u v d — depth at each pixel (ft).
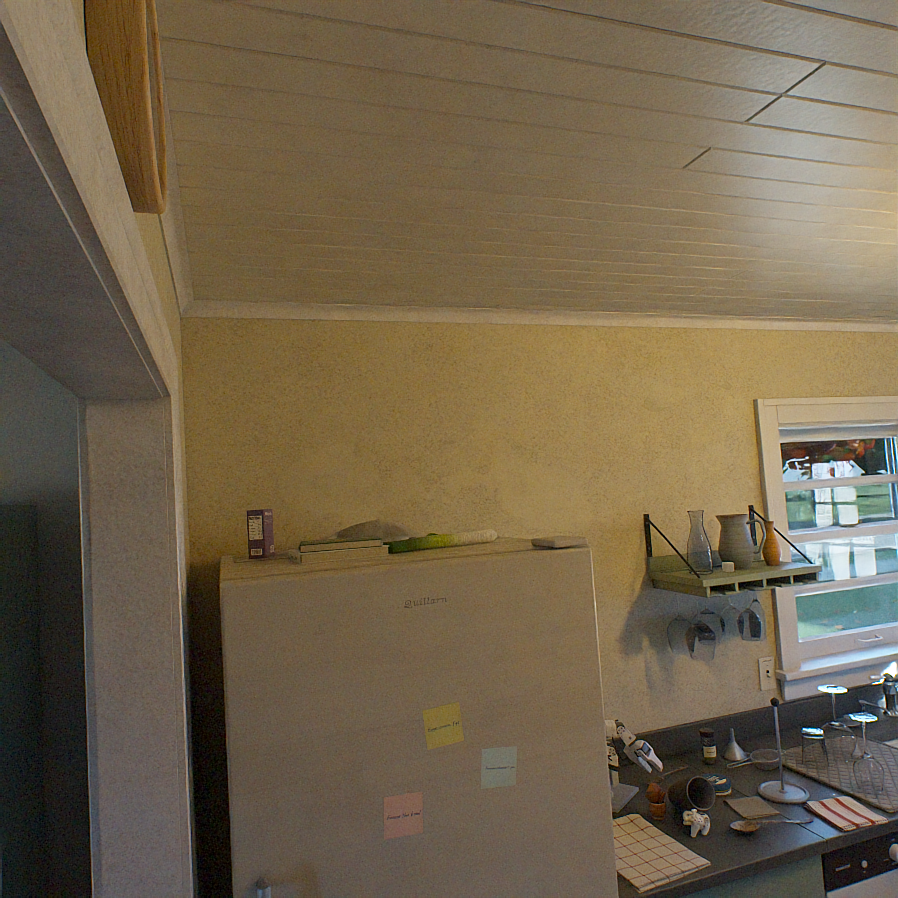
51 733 5.697
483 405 7.212
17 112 1.114
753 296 7.422
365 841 4.113
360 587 4.228
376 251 5.324
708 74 3.273
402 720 4.245
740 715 7.862
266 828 3.939
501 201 4.557
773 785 6.612
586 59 3.096
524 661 4.542
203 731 6.075
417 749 4.261
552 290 6.694
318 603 4.138
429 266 5.756
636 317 7.857
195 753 5.672
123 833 3.662
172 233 4.617
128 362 2.932
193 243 4.925
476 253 5.517
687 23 2.898
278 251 5.190
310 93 3.215
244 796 3.914
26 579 5.326
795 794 6.399
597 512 7.553
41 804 5.465
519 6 2.728
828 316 8.633
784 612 8.209
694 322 8.156
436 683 4.335
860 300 7.915
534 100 3.396
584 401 7.614
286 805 3.984
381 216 4.672
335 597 4.173
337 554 4.870
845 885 5.722
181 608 3.870
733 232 5.426
